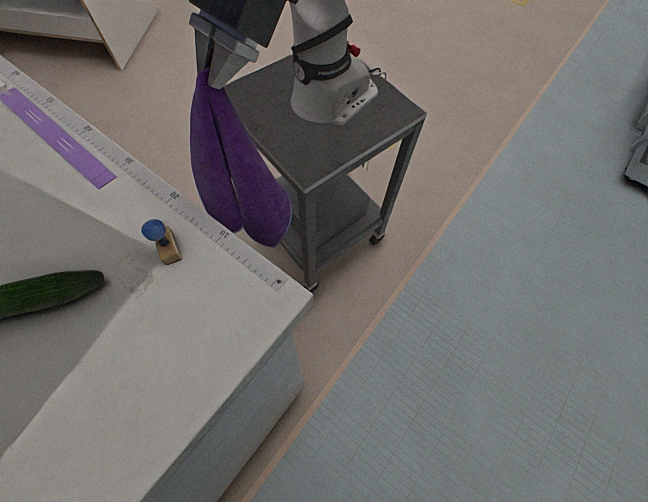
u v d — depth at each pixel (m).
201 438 0.393
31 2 1.849
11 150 0.522
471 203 1.589
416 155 1.704
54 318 0.452
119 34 1.828
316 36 0.658
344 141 0.807
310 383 1.214
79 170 0.507
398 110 0.861
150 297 0.430
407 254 1.457
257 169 0.438
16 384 0.380
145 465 0.351
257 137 0.801
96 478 0.345
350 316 1.327
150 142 1.668
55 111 0.560
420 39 2.124
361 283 1.390
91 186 0.499
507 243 1.503
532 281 1.427
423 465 1.118
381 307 1.349
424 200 1.585
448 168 1.676
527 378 1.253
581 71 2.053
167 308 0.424
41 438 0.358
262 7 0.305
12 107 0.556
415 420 1.176
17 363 0.389
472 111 1.860
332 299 1.355
